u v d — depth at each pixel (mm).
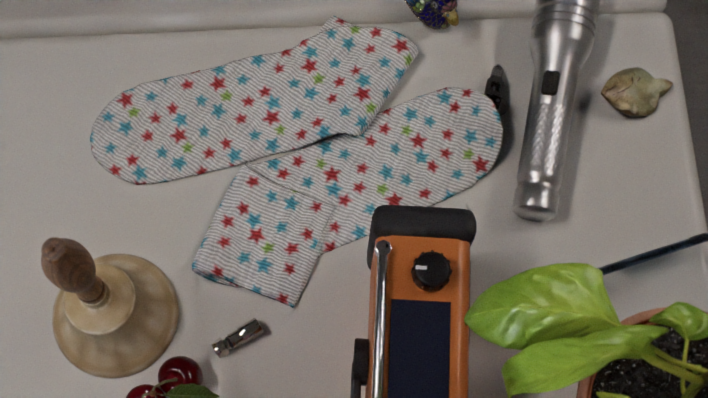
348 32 730
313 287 681
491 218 697
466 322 509
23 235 689
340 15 746
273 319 674
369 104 704
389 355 575
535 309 477
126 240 689
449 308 583
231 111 715
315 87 718
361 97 704
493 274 685
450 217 597
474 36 739
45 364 663
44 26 740
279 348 668
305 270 678
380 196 697
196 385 621
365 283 682
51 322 672
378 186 700
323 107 710
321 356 667
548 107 688
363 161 705
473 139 704
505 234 694
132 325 633
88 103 719
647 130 718
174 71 728
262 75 723
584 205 701
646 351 458
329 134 699
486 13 751
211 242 675
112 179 702
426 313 582
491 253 690
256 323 661
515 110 722
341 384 662
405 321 581
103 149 705
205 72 724
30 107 718
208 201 698
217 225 680
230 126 712
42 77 725
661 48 738
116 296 618
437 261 579
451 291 587
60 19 740
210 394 618
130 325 630
